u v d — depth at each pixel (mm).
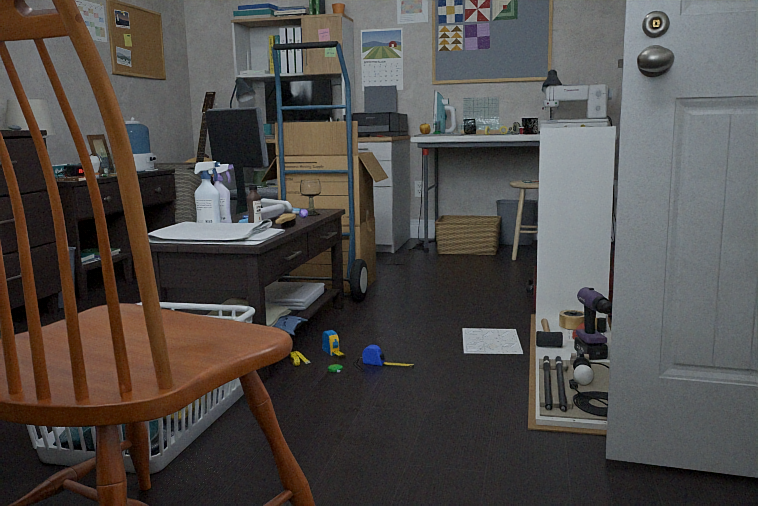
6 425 1873
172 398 933
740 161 1398
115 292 895
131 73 4293
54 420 907
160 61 4631
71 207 3157
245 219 2528
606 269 2635
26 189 2807
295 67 4565
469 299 3125
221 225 2298
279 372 2238
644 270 1491
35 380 917
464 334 2601
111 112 792
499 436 1748
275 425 1198
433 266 3874
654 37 1397
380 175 3307
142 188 3673
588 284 2661
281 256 2270
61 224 862
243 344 1111
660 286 1486
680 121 1419
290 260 2355
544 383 1995
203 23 4938
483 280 3501
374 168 3277
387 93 4633
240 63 4703
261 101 4949
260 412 1179
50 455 1635
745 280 1436
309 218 2665
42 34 743
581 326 2490
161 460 1595
